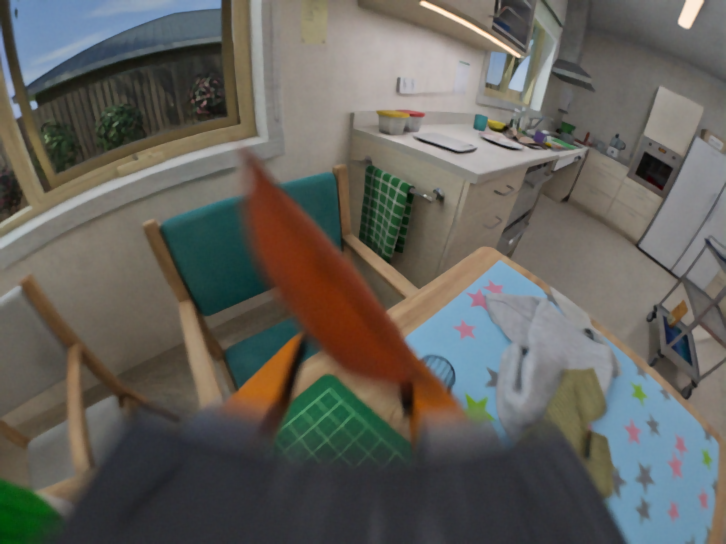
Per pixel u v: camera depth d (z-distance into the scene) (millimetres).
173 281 522
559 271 1800
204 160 708
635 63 1627
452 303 484
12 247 341
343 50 774
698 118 1081
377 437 295
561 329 407
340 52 773
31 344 294
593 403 281
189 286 550
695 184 1376
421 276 1053
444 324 445
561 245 2116
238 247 582
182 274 528
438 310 470
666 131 1508
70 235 503
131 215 638
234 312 1178
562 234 2290
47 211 457
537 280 552
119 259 671
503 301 469
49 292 500
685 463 164
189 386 980
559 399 292
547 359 342
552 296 512
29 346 289
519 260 1868
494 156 876
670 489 145
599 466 218
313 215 677
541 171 1270
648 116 1709
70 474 282
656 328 1317
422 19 774
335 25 689
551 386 330
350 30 731
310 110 861
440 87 1180
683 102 1163
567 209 2855
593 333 372
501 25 859
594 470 213
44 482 221
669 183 1709
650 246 2123
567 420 258
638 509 149
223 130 802
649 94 1689
